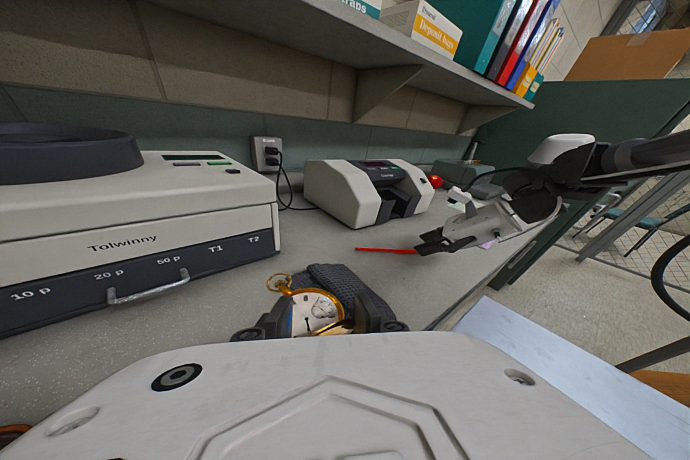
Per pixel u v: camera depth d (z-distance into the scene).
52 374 0.209
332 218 0.605
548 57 0.849
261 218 0.341
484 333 0.293
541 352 0.276
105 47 0.371
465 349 0.057
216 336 0.261
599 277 1.870
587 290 1.678
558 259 2.082
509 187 0.362
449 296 0.371
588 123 0.986
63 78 0.364
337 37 0.418
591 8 1.296
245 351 0.055
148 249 0.264
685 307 1.623
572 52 1.498
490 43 0.566
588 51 0.951
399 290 0.371
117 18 0.361
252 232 0.349
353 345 0.058
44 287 0.221
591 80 0.942
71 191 0.213
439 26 0.488
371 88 0.649
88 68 0.373
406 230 0.588
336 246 0.475
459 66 0.561
